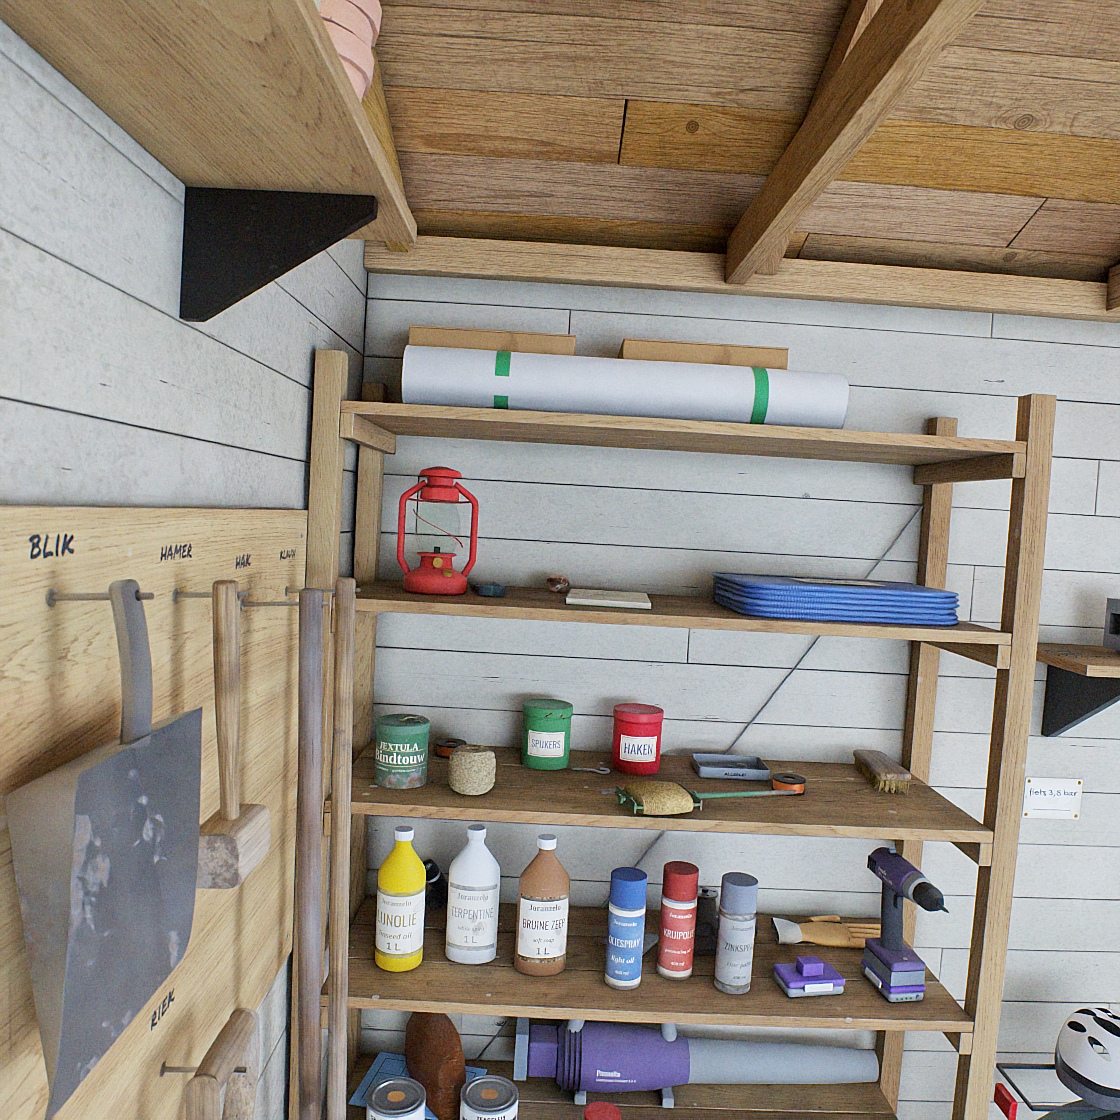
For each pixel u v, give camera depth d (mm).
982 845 1461
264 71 649
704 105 1434
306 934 1106
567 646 1841
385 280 1796
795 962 1666
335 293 1549
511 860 1863
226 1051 892
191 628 943
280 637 1270
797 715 1854
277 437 1268
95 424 756
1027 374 1824
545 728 1686
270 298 1200
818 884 1875
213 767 1028
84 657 720
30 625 640
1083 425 1832
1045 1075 1906
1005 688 1457
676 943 1573
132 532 794
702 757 1790
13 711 623
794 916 1866
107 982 672
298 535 1335
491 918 1599
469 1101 1568
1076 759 1868
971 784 1868
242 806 942
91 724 737
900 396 1823
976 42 1279
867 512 1835
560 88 1414
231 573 1056
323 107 706
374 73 1346
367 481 1770
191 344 947
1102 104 1374
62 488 710
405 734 1523
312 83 665
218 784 1047
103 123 733
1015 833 1461
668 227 1743
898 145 1493
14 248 623
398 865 1551
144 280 829
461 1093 1590
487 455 1817
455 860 1606
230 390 1072
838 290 1765
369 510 1773
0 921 616
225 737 891
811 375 1483
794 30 1282
